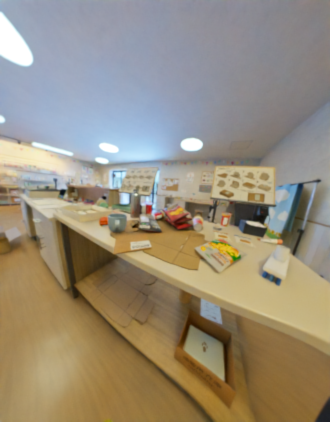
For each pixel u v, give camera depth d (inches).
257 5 21.13
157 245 14.83
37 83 42.69
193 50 29.88
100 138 103.43
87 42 29.02
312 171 44.25
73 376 15.85
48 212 28.49
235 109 52.65
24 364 16.45
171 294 30.43
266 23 22.97
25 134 94.61
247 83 37.95
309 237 41.21
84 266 34.65
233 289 8.52
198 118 64.16
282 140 71.13
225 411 12.12
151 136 93.59
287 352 21.00
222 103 50.21
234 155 114.67
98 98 52.78
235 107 51.33
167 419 13.48
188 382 14.04
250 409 12.42
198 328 21.92
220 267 10.46
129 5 22.39
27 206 51.31
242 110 52.46
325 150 38.50
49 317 23.49
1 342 18.44
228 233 23.02
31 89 45.71
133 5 22.34
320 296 7.71
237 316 29.52
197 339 18.98
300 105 42.17
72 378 15.66
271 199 21.36
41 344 18.76
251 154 105.36
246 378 17.37
